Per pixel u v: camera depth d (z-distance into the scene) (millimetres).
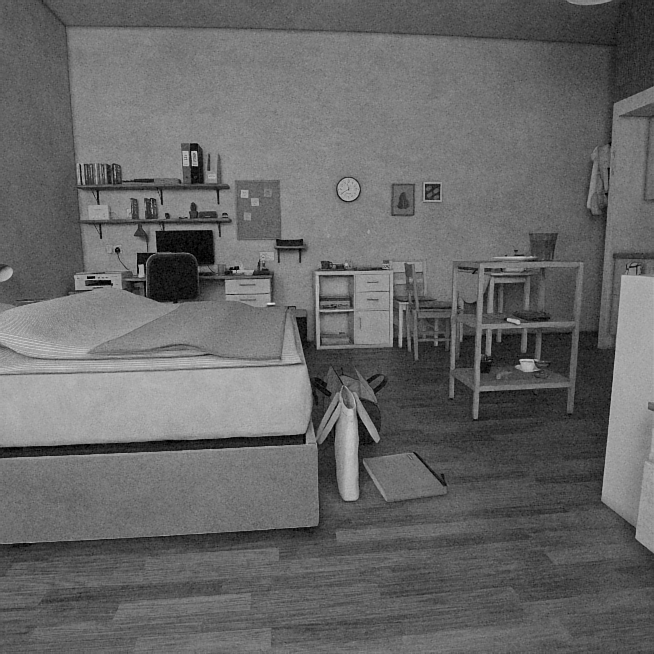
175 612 1219
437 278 4920
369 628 1162
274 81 4457
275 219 4650
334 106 4549
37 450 1472
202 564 1413
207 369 1469
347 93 4542
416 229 4817
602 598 1239
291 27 4350
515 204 4884
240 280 4116
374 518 1652
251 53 4397
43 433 1433
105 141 4384
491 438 2335
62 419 1428
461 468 2021
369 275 4437
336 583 1326
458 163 4757
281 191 4622
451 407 2805
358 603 1248
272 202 4622
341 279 4801
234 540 1533
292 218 4673
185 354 1433
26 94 3514
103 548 1490
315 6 3971
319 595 1280
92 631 1152
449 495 1799
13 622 1176
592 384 3222
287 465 1508
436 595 1272
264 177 4585
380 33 4486
